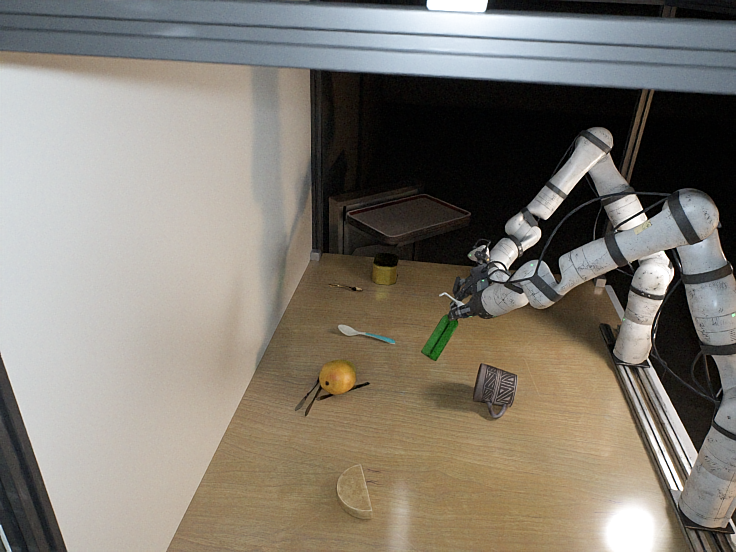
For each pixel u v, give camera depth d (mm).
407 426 1506
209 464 1366
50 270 717
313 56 372
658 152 7003
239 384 1546
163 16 373
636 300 1648
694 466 1216
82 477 832
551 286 1188
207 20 370
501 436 1486
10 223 640
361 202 2758
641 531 1244
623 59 357
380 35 369
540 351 1831
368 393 1618
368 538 1204
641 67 350
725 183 5999
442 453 1425
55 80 693
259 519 1235
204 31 382
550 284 1188
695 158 6823
